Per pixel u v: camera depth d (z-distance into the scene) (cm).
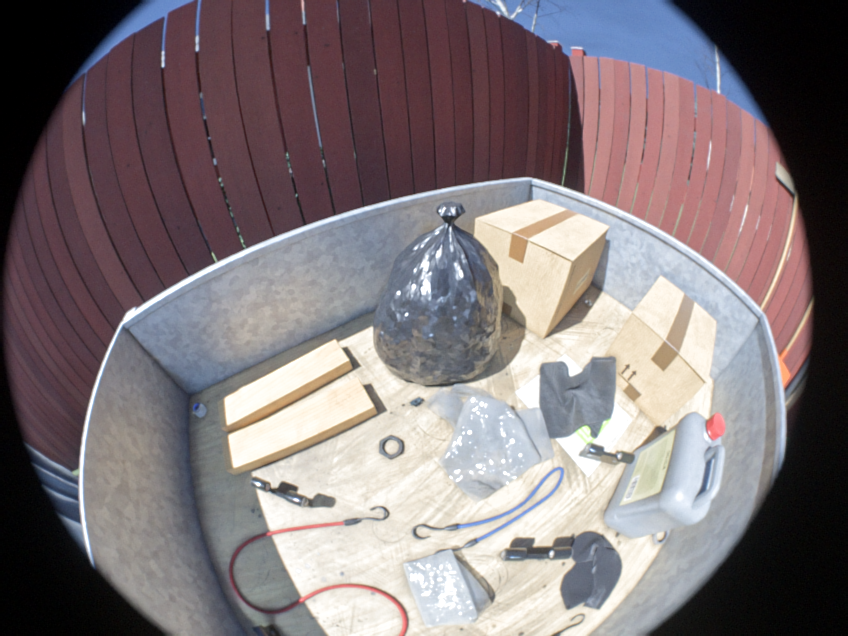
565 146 130.2
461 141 92.2
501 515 31.1
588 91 90.1
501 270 65.1
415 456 42.8
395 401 52.8
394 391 54.8
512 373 55.3
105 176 25.4
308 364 57.6
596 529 23.6
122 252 41.8
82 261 29.2
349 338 68.8
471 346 46.2
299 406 48.6
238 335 55.5
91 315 37.9
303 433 43.6
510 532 28.7
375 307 77.5
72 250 23.9
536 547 25.1
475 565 24.9
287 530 29.8
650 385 36.8
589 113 100.8
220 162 51.7
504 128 99.0
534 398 49.1
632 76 55.4
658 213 93.9
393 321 46.1
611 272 69.5
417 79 66.3
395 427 48.0
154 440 29.3
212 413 49.6
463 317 43.4
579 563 19.2
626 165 99.6
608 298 72.2
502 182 75.8
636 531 16.8
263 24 28.7
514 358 58.6
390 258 70.2
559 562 21.2
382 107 68.3
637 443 34.0
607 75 69.9
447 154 92.9
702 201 59.7
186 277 62.6
